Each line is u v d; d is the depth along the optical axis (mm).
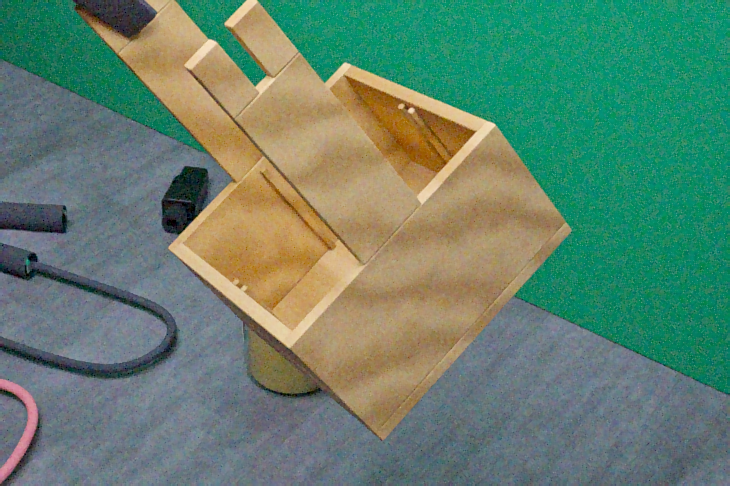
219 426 1107
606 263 1171
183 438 1095
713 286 1112
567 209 1168
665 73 1041
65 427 1100
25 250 1248
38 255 1285
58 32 1495
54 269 1244
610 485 1069
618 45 1054
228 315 1223
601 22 1053
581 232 1171
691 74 1027
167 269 1275
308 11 1243
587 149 1123
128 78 1458
